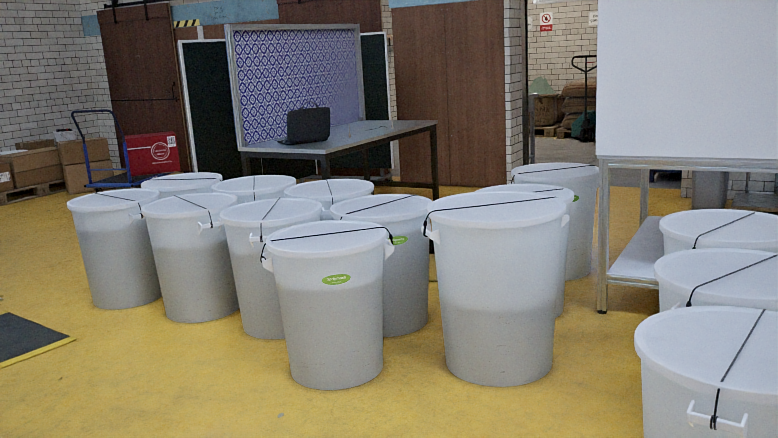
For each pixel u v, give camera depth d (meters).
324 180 4.459
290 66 5.689
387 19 11.023
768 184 5.892
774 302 2.097
